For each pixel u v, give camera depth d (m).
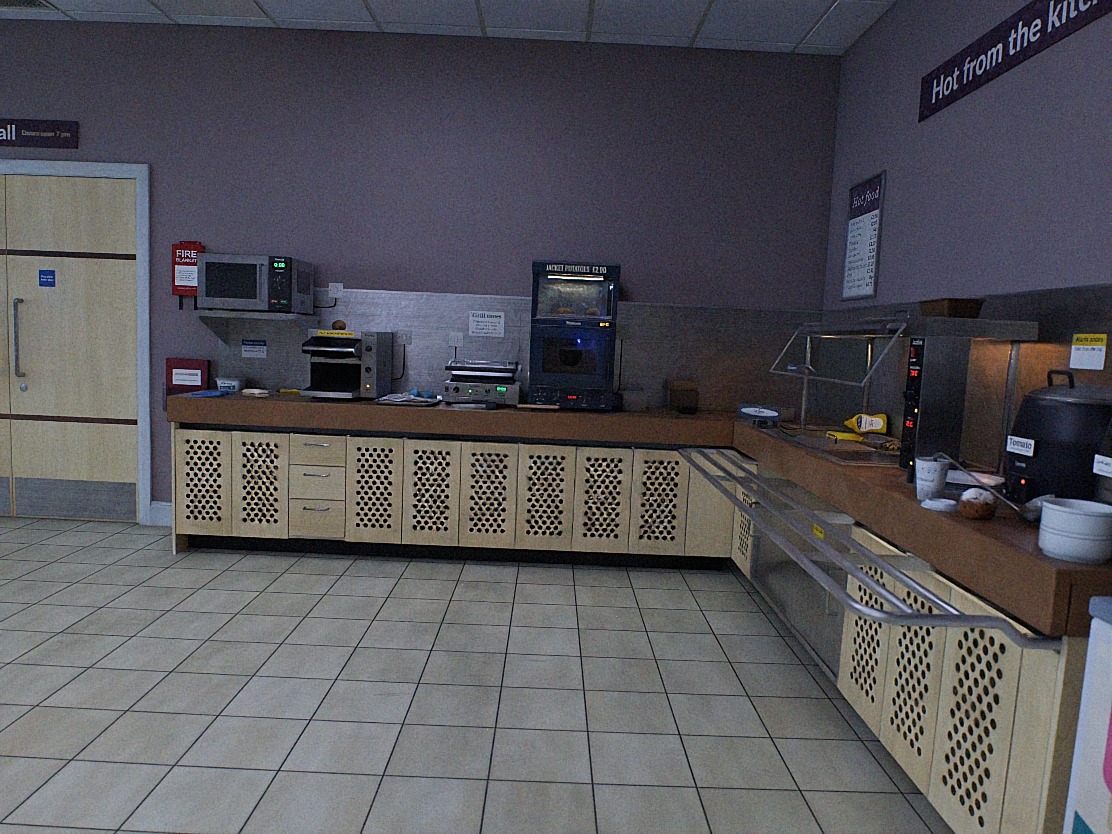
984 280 2.928
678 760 2.360
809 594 2.979
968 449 2.985
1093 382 2.301
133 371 4.701
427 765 2.270
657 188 4.610
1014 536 1.726
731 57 4.535
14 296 4.647
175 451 4.140
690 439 4.112
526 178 4.597
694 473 4.177
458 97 4.545
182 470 4.151
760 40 4.359
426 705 2.639
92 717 2.439
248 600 3.562
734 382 4.732
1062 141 2.492
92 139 4.550
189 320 4.666
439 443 4.148
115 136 4.549
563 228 4.630
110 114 4.536
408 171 4.587
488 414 4.089
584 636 3.323
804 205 4.628
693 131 4.577
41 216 4.599
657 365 4.717
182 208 4.597
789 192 4.619
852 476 2.486
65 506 4.784
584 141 4.578
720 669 3.043
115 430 4.738
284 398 4.237
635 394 4.384
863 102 4.181
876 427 3.703
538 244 4.638
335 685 2.754
